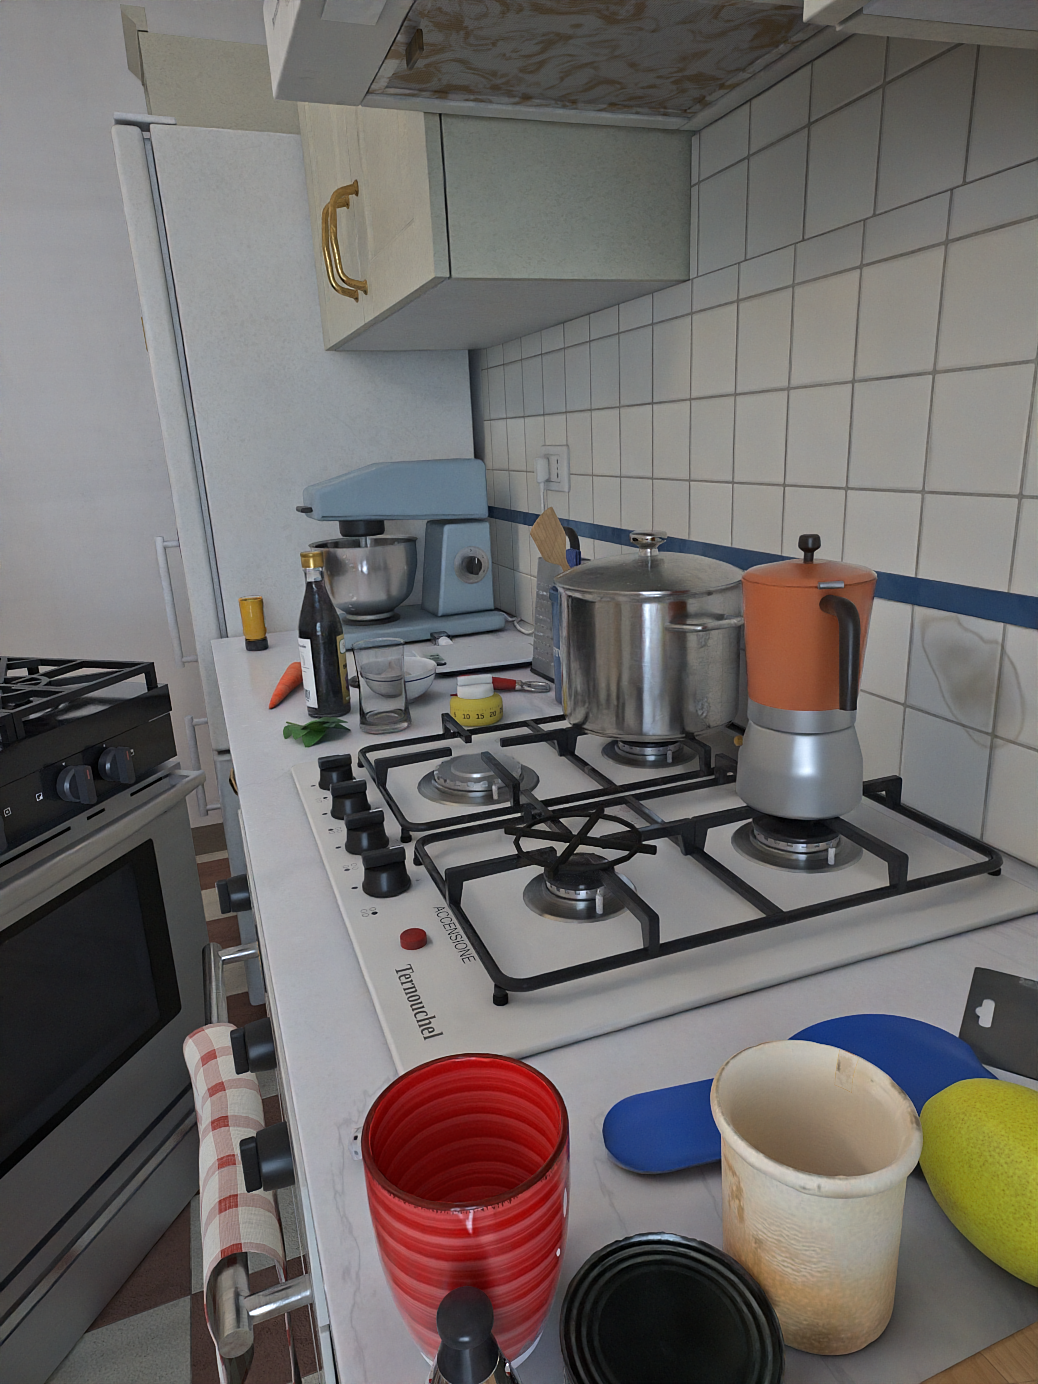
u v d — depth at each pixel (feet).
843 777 2.384
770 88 3.022
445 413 6.144
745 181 3.205
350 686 4.618
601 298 4.003
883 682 2.896
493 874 2.261
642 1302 1.196
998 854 2.353
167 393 5.528
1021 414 2.304
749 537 3.470
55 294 7.949
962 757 2.637
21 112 7.567
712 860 2.381
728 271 3.366
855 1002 1.932
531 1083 1.290
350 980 2.095
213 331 5.531
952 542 2.560
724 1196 1.279
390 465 5.357
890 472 2.743
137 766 4.622
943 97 2.402
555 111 3.131
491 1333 1.043
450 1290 1.108
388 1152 1.266
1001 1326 1.252
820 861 2.469
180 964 5.000
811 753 2.366
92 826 4.335
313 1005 2.010
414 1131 1.313
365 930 2.255
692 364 3.676
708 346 3.553
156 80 6.805
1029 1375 1.119
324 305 5.465
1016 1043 1.790
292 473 5.896
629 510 4.372
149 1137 4.837
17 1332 4.094
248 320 5.583
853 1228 1.146
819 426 3.011
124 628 8.819
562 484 5.024
